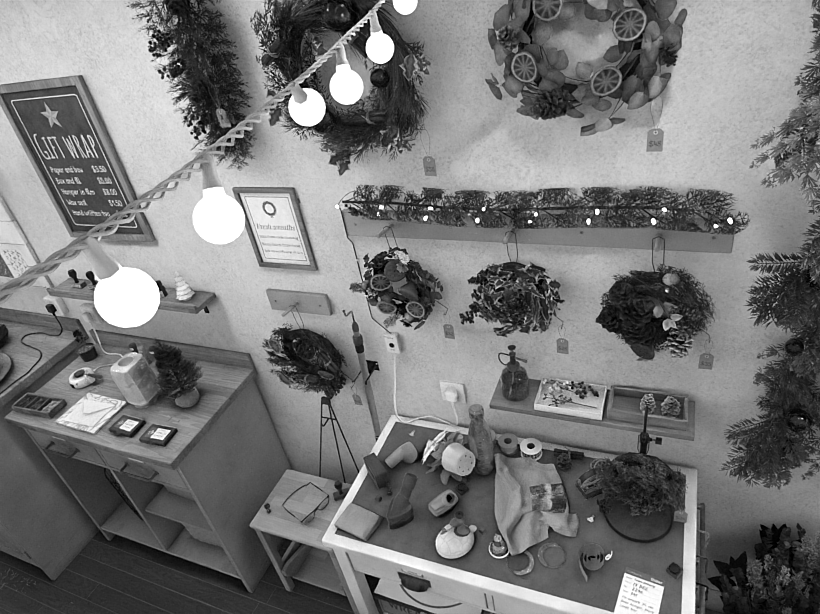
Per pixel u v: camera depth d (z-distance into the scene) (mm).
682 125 1203
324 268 1833
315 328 2014
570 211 1331
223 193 270
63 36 1702
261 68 1418
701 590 1467
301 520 2106
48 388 2386
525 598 1460
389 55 478
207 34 1443
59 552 2609
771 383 1363
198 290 2145
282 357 2103
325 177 1630
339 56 402
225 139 286
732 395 1527
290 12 1278
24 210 2284
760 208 1236
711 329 1442
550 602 1441
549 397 1680
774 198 1214
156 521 2441
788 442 1376
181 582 2488
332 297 1894
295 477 2280
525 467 1789
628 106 1159
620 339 1562
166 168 1849
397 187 1510
